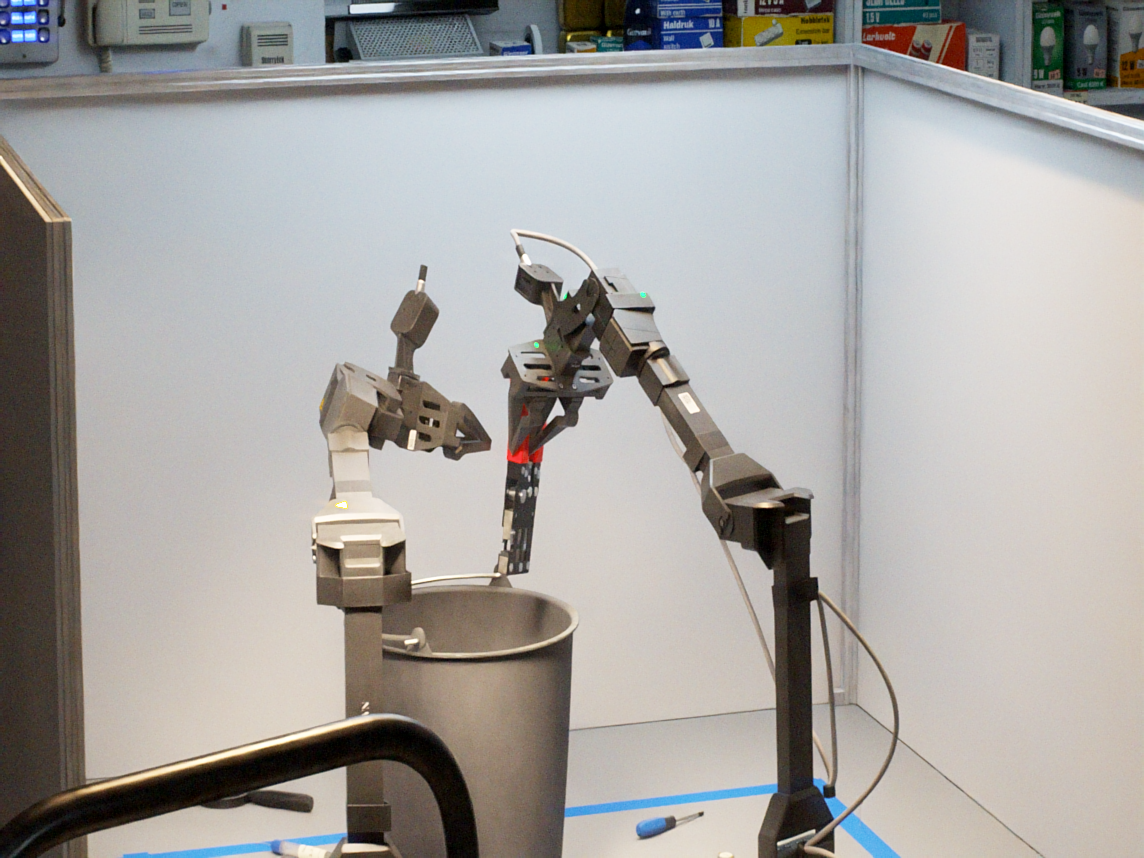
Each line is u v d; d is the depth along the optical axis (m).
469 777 3.649
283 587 4.244
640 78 4.300
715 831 3.997
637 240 4.330
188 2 4.870
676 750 4.310
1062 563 3.809
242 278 4.170
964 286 4.066
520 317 4.294
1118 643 3.667
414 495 4.282
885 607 4.382
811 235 4.407
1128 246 3.599
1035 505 3.879
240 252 4.164
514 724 3.655
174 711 4.221
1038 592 3.881
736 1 5.238
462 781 2.512
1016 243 3.902
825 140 4.394
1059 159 3.770
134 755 4.213
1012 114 3.897
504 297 4.283
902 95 4.244
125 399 4.144
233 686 4.241
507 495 3.718
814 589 3.415
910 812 4.060
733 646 4.455
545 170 4.277
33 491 3.093
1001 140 3.933
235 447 4.198
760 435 4.424
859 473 4.456
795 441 4.441
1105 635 3.700
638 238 4.330
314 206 4.186
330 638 4.274
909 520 4.283
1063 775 3.830
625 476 4.371
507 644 3.891
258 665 4.248
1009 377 3.940
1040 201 3.828
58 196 4.081
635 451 4.371
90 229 4.100
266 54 4.911
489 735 3.644
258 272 4.175
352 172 4.196
